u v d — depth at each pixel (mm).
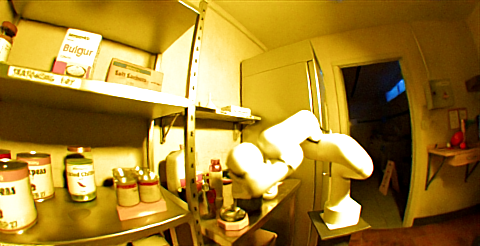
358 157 334
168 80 814
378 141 2979
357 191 2190
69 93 184
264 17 1430
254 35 1767
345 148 320
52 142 262
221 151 1145
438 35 708
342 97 1498
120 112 466
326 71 1636
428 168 796
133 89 297
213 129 1099
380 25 1208
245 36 1596
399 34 1066
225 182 943
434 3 513
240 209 477
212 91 1122
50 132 258
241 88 1445
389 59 1184
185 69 923
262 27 1606
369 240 906
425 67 882
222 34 1261
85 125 410
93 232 161
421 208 757
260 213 532
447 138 690
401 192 1575
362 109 4910
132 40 555
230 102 1291
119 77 368
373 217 1267
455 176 540
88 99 251
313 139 409
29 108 166
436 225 529
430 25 761
